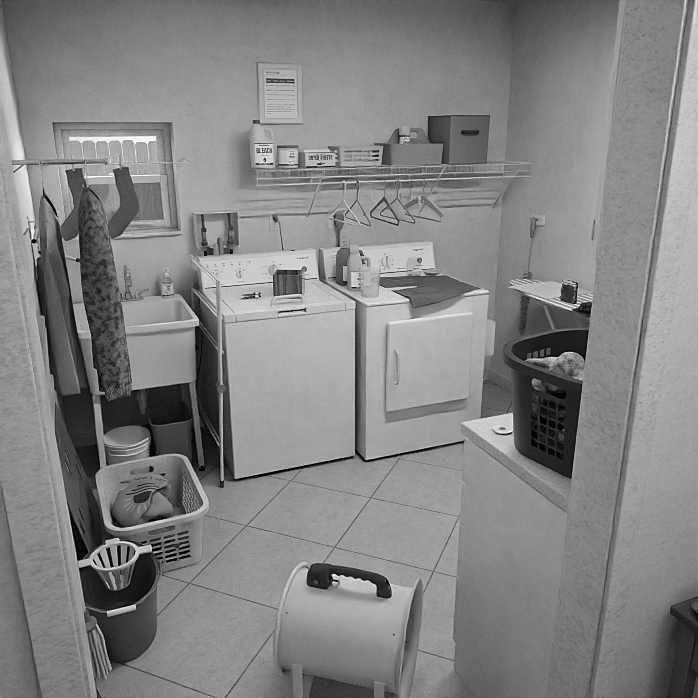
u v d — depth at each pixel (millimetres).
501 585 1931
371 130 4020
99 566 2484
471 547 2066
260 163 3598
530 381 1711
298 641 2020
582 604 1421
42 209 2110
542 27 3938
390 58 3934
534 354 4400
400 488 3433
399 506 3269
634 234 1163
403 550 2927
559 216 4008
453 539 3005
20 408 804
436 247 4431
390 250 4057
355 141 4001
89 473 3596
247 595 2648
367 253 4001
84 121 3418
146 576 2548
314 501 3316
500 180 4467
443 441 3854
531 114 4127
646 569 1396
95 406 3319
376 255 4023
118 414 3939
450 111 4181
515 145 4310
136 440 3640
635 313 1183
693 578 1471
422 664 2303
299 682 2055
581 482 1374
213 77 3592
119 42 3374
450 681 2231
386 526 3105
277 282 3477
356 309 3532
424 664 2303
